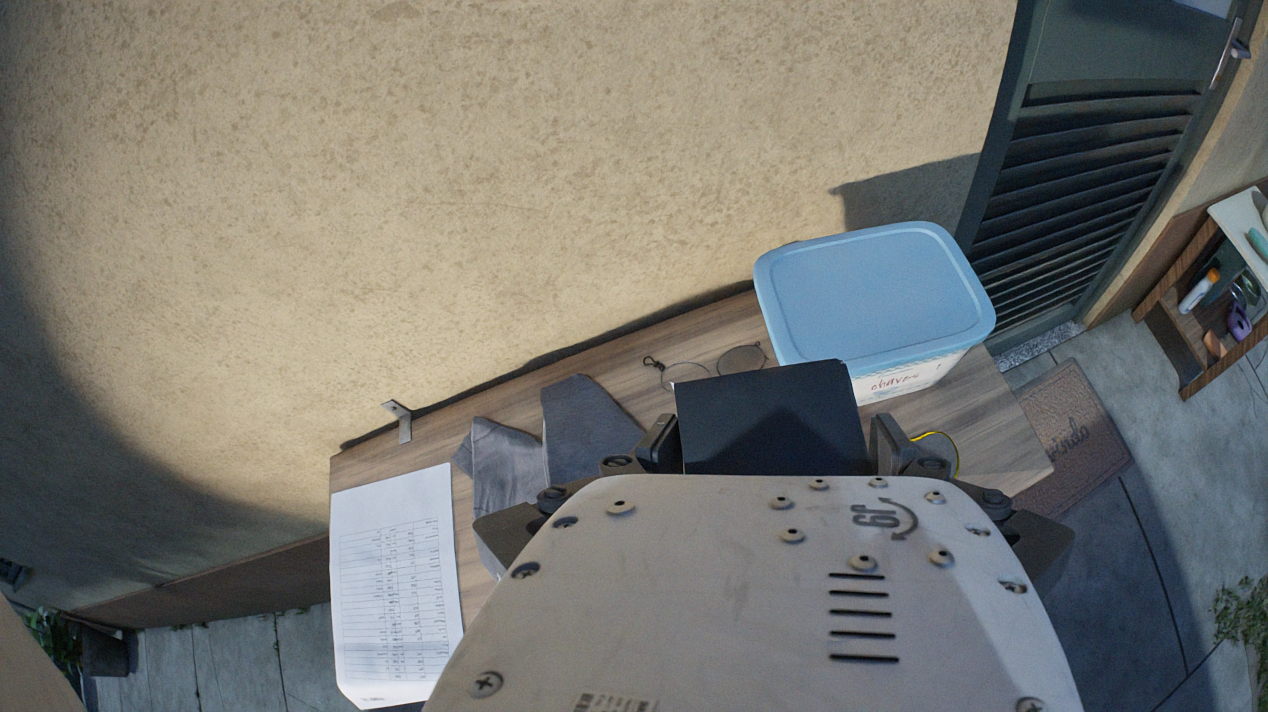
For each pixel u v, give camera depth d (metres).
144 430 0.348
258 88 0.180
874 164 0.415
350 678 0.382
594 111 0.300
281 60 0.175
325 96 0.211
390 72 0.220
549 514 0.130
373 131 0.248
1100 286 1.032
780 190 0.417
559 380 0.507
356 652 0.397
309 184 0.256
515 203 0.346
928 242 0.377
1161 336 1.102
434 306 0.406
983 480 0.373
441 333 0.439
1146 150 0.575
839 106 0.347
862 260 0.381
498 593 0.070
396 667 0.384
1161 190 0.682
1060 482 1.013
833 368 0.174
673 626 0.058
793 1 0.257
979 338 0.328
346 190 0.275
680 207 0.403
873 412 0.424
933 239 0.378
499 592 0.071
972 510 0.085
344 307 0.363
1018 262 0.767
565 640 0.056
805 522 0.084
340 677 0.384
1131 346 1.122
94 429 0.292
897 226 0.389
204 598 0.958
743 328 0.492
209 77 0.152
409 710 1.054
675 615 0.060
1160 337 1.102
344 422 0.501
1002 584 0.062
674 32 0.262
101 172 0.136
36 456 0.236
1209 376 0.853
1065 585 0.898
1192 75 0.376
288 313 0.338
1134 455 0.982
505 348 0.493
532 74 0.260
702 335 0.498
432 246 0.350
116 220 0.171
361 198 0.286
